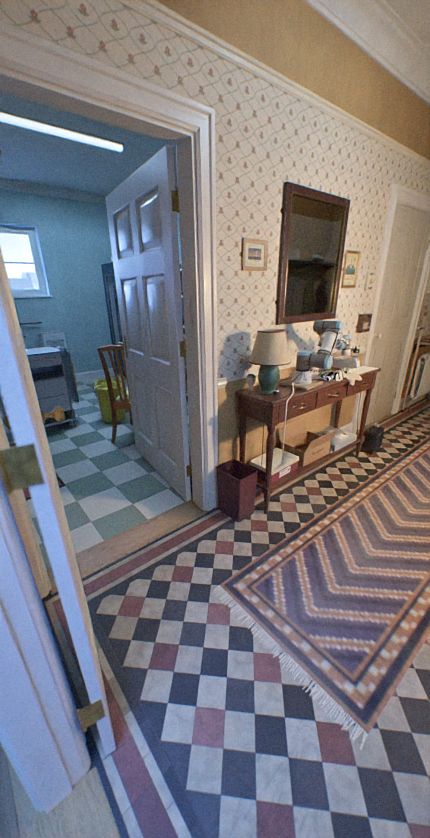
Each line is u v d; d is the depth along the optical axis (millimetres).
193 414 1980
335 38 1727
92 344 5556
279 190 1792
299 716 1126
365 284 2624
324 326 2024
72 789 963
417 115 2400
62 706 853
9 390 554
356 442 2714
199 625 1442
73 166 3804
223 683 1226
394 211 2548
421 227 2960
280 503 2265
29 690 758
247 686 1215
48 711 828
